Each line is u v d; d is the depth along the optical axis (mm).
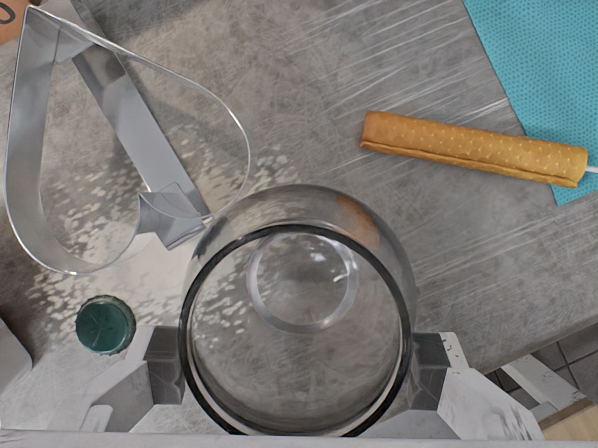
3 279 256
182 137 249
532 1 240
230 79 247
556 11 240
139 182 251
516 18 240
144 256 253
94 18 244
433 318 252
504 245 249
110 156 251
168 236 222
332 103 246
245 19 245
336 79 246
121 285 254
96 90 246
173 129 249
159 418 258
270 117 248
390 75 245
